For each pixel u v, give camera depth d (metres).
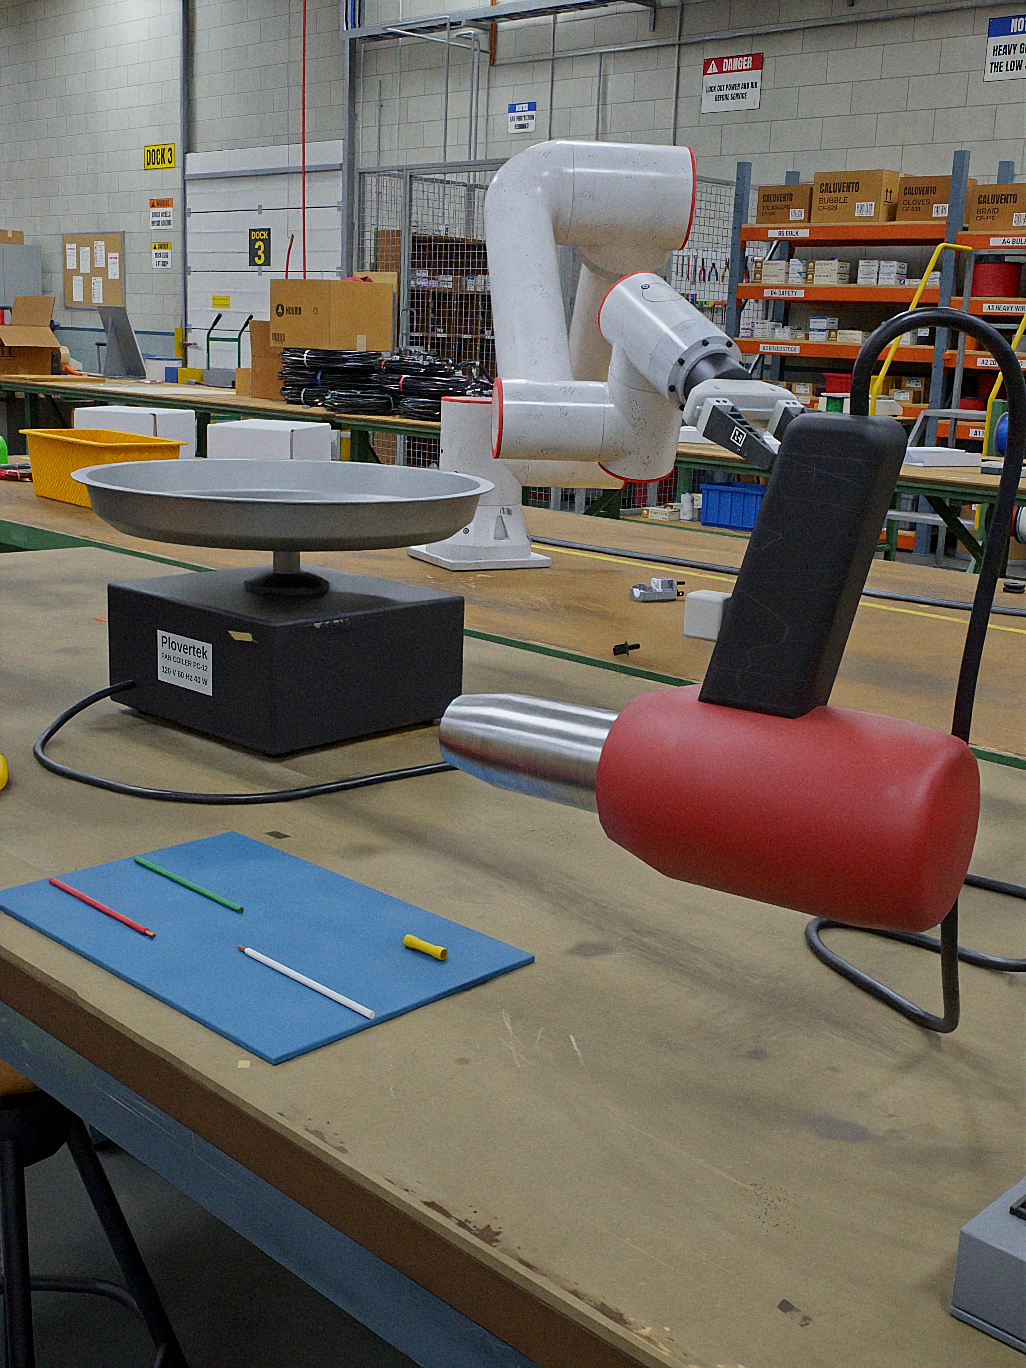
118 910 0.816
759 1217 0.561
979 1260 0.497
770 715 0.565
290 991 0.726
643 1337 0.490
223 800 1.011
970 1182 0.591
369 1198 0.578
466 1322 0.603
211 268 14.452
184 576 1.256
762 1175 0.590
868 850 0.527
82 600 1.713
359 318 5.777
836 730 0.549
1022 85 8.808
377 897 0.850
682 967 0.782
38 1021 0.754
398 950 0.779
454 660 1.227
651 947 0.806
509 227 1.627
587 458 1.485
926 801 0.522
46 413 7.875
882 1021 0.730
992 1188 0.587
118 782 1.030
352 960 0.765
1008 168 8.826
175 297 15.062
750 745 0.557
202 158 14.310
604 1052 0.686
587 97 11.073
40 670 1.371
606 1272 0.525
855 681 1.467
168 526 1.072
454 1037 0.695
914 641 1.680
